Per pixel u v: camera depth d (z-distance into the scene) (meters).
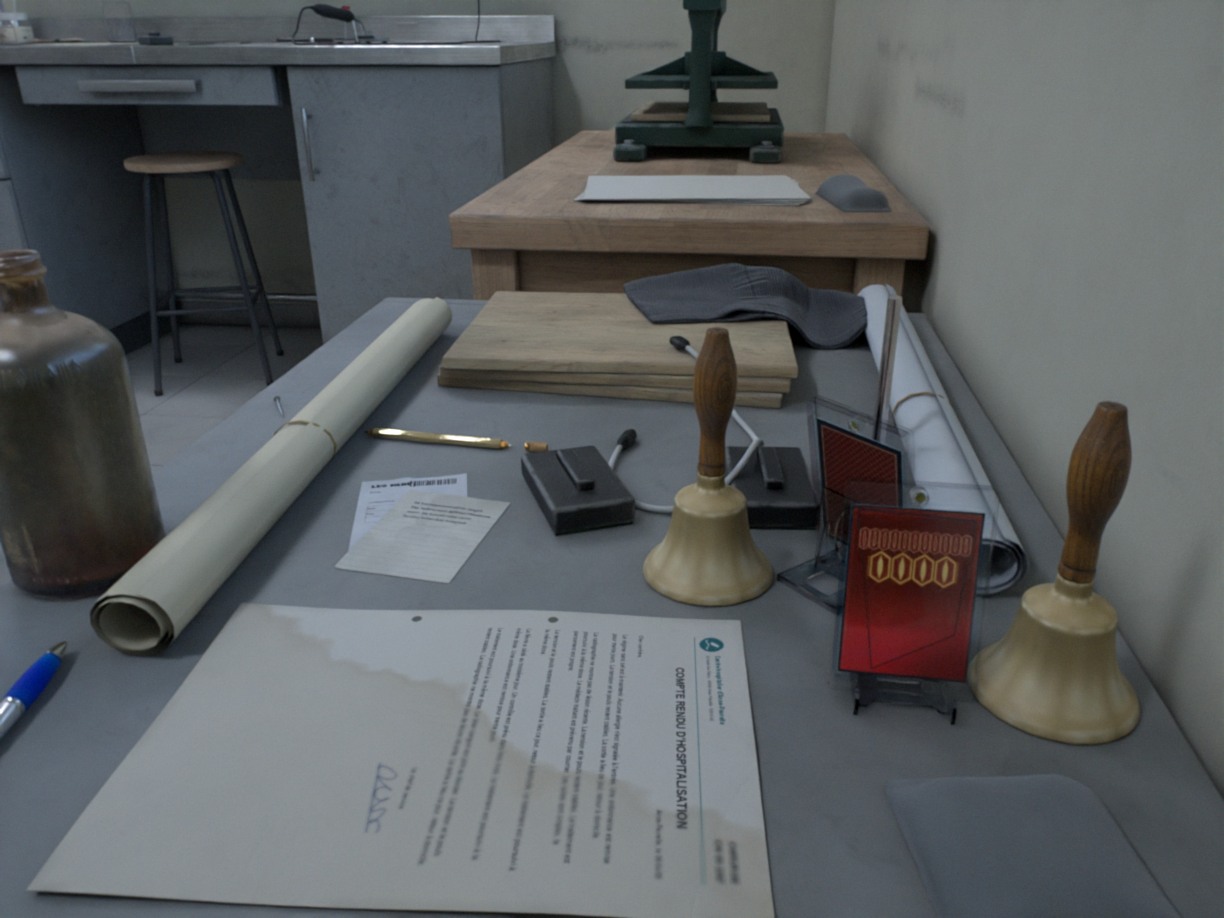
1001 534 0.577
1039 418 0.756
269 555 0.633
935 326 1.159
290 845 0.407
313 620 0.561
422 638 0.543
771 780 0.443
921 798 0.409
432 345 1.052
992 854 0.371
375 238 2.432
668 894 0.381
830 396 0.903
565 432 0.824
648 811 0.421
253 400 0.898
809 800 0.431
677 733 0.469
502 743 0.464
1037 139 0.796
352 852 0.404
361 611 0.570
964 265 1.028
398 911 0.378
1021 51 0.854
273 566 0.620
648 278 1.128
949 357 1.008
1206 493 0.489
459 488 0.723
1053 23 0.769
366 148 2.343
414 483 0.731
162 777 0.440
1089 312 0.661
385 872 0.393
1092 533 0.455
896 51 1.561
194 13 2.928
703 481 0.579
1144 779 0.443
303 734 0.470
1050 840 0.377
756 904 0.378
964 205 1.041
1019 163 0.844
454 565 0.620
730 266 1.132
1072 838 0.379
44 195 2.629
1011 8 0.893
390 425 0.840
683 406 0.880
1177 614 0.513
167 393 2.708
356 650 0.535
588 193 1.334
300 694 0.499
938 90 1.210
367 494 0.715
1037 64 0.806
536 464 0.712
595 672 0.514
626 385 0.893
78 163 2.758
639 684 0.506
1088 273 0.666
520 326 0.991
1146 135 0.582
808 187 1.423
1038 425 0.758
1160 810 0.425
